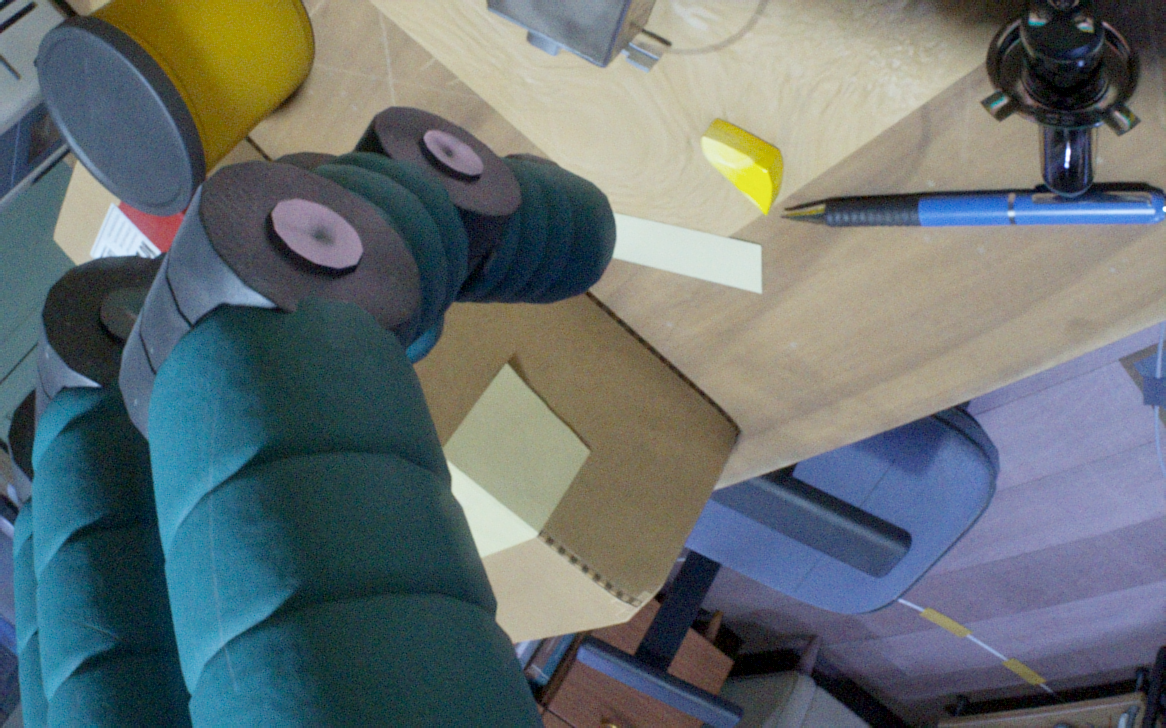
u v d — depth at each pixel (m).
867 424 0.395
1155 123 0.242
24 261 1.704
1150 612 1.679
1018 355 0.329
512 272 0.075
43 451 0.060
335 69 0.396
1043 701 2.091
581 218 0.080
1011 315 0.319
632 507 0.389
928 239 0.316
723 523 1.258
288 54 0.374
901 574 1.146
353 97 0.403
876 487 1.048
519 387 0.383
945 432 0.972
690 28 0.302
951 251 0.314
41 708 0.062
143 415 0.052
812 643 2.326
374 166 0.063
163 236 0.448
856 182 0.315
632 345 0.419
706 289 0.385
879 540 0.796
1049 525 1.657
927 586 1.976
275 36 0.365
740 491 0.836
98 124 0.354
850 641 2.293
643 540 0.386
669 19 0.304
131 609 0.050
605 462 0.391
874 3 0.265
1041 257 0.296
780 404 0.412
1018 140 0.272
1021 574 1.796
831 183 0.320
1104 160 0.260
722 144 0.316
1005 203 0.281
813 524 0.820
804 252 0.347
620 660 1.267
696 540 1.312
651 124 0.339
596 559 0.373
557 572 0.379
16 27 0.430
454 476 0.360
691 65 0.313
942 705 2.323
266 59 0.363
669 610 1.346
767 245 0.354
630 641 2.242
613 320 0.419
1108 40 0.224
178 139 0.329
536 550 0.373
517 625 0.444
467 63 0.358
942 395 0.362
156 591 0.051
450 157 0.069
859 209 0.312
